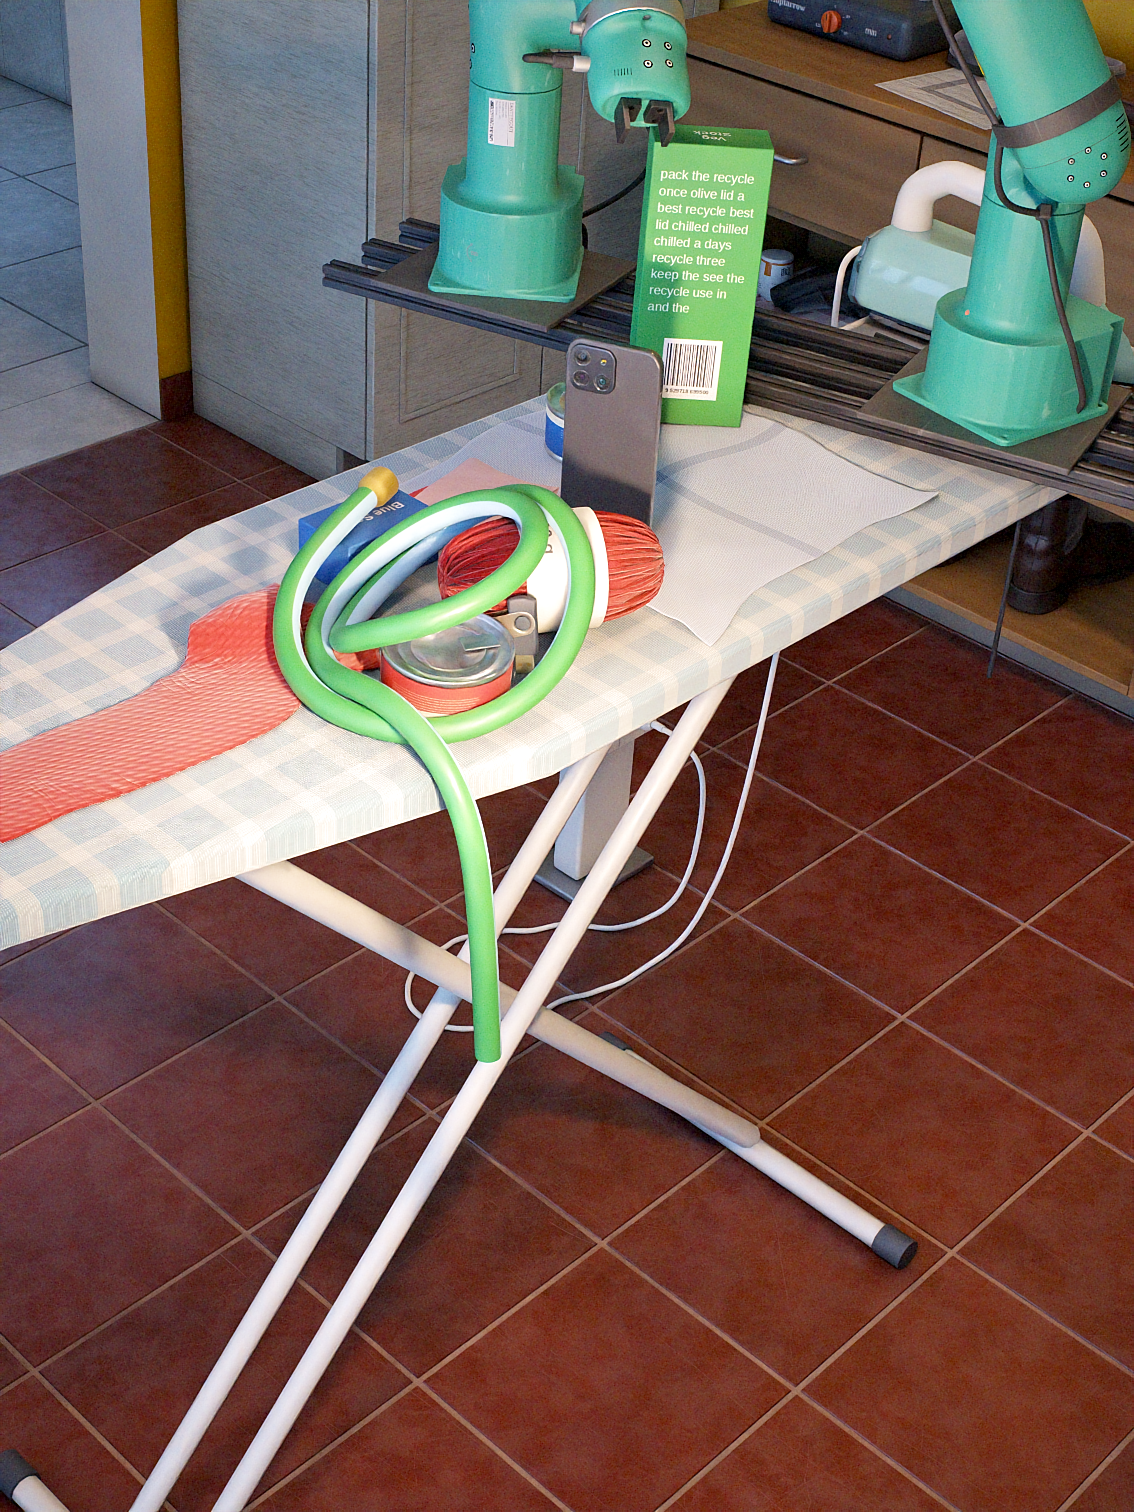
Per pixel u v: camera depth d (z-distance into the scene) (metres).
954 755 2.959
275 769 1.322
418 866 2.685
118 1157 2.246
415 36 3.072
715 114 3.093
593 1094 2.366
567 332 1.845
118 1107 2.307
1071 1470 1.988
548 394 1.684
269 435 3.563
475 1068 1.767
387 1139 2.293
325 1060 2.386
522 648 1.417
